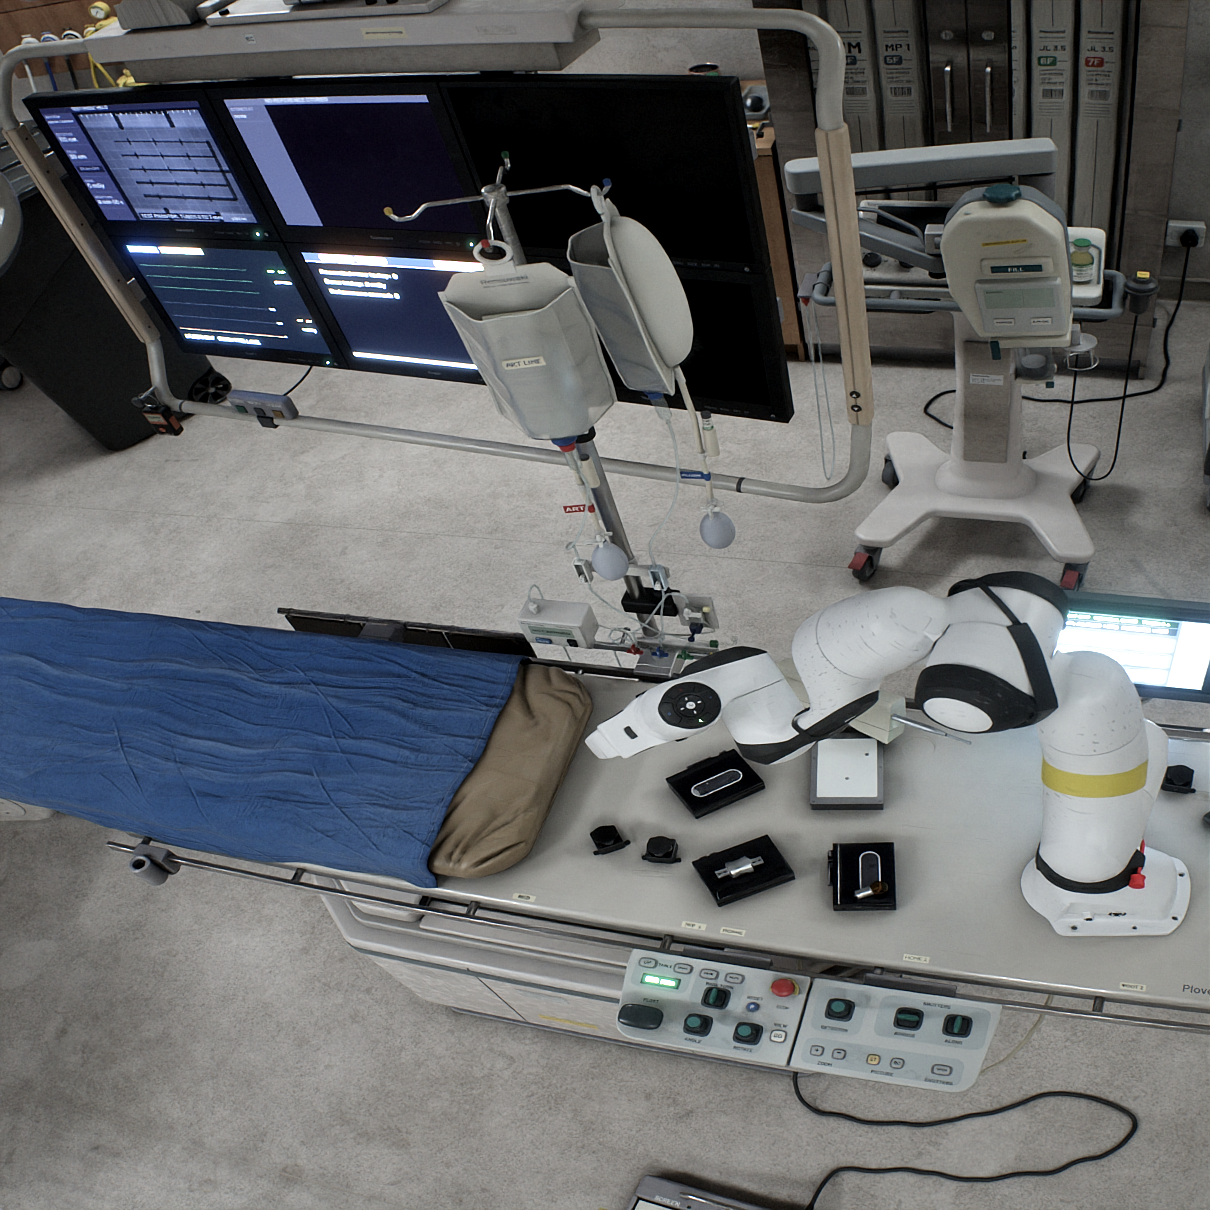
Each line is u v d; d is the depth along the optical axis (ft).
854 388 6.395
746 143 5.436
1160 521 10.241
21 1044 8.566
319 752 6.534
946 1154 7.014
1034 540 10.340
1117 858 4.409
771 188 10.609
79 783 6.663
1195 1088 6.987
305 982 8.609
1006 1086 7.248
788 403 6.909
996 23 8.599
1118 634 5.835
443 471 12.270
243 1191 7.541
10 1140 8.014
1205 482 9.854
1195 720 8.843
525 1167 7.406
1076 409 11.374
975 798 5.963
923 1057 5.108
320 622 7.956
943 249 6.884
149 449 13.454
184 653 7.228
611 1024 7.195
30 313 11.641
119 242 7.766
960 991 7.756
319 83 5.957
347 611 11.144
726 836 6.066
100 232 11.448
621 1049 7.885
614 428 12.280
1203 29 9.537
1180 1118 6.875
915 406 11.770
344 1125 7.789
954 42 8.846
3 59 6.671
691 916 5.792
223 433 13.399
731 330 6.523
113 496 12.975
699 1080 7.643
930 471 10.361
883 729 6.110
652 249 4.451
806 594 10.362
